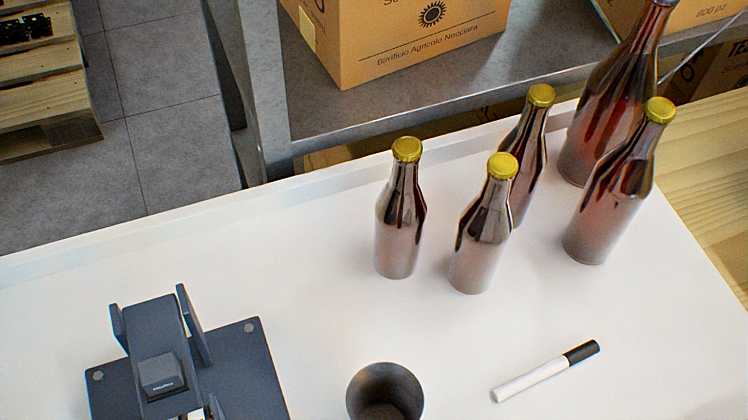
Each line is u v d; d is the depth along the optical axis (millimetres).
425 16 898
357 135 917
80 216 1967
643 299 866
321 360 811
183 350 658
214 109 2196
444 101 928
